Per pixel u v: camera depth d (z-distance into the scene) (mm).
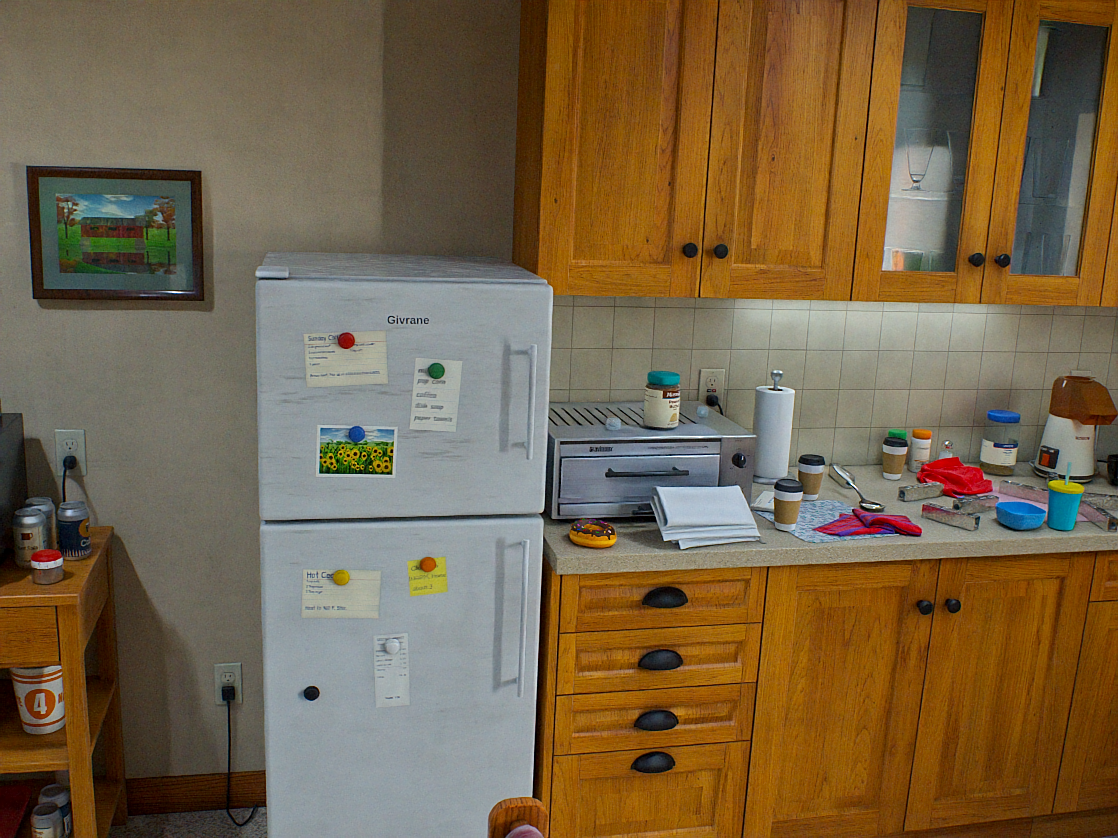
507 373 2143
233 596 2773
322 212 2611
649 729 2403
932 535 2484
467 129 2641
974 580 2534
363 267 2276
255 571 2771
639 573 2340
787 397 2814
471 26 2589
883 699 2559
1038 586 2584
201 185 2518
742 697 2466
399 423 2119
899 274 2616
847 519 2555
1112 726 2729
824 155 2514
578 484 2422
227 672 2808
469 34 2593
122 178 2474
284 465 2088
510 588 2246
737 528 2377
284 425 2071
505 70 2629
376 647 2210
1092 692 2687
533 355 2101
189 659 2784
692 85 2406
